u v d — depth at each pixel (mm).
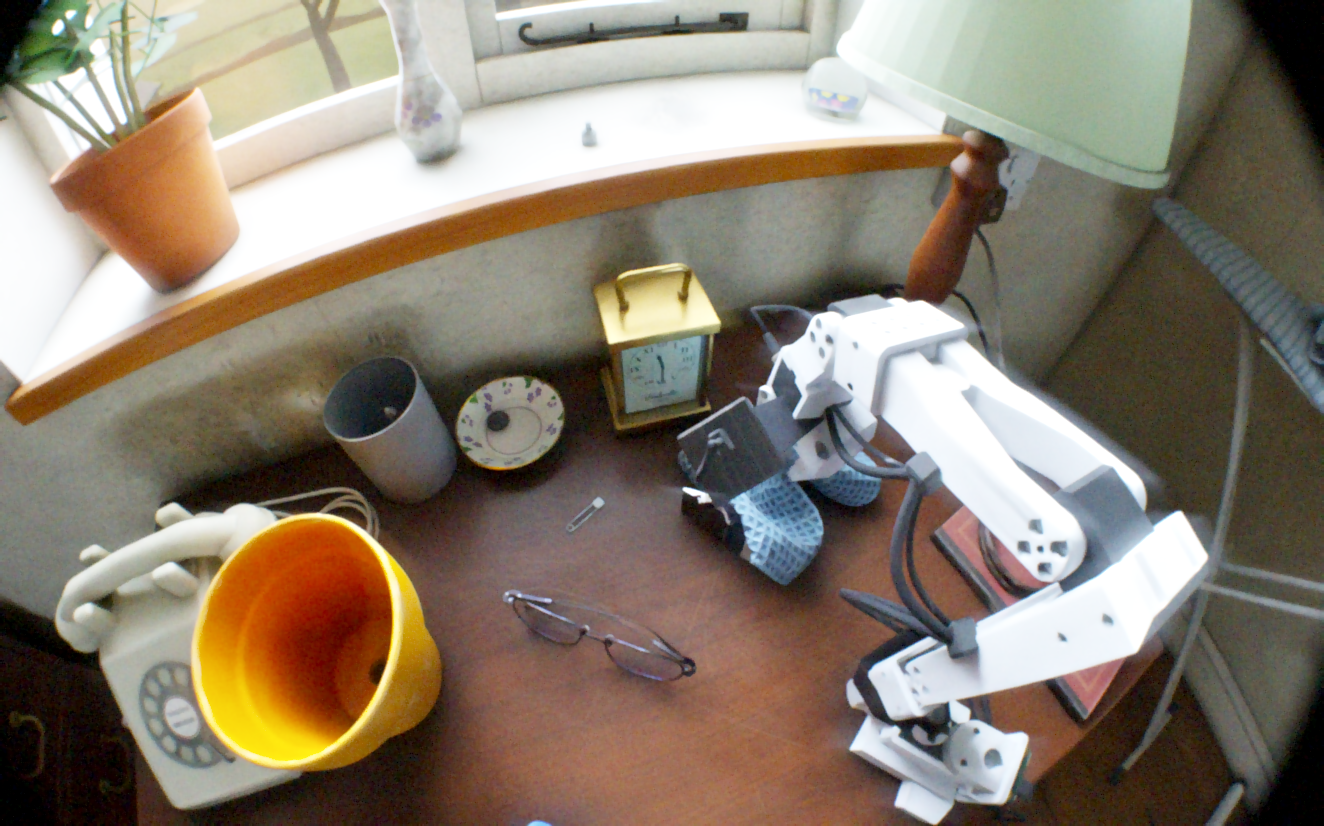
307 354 381
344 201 353
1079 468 142
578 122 419
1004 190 448
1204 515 789
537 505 401
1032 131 185
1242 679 666
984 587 333
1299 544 543
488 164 372
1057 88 168
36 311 268
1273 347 389
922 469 167
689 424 447
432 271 375
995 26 171
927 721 221
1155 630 91
